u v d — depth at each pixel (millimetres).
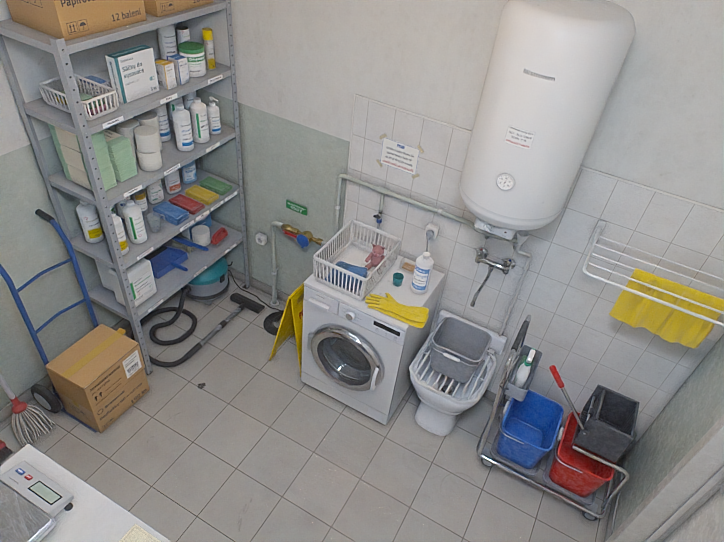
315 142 2930
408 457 3025
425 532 2721
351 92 2649
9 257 2612
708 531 2083
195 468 2855
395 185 2820
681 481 2207
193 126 2909
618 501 2863
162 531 2603
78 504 1781
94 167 2338
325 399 3263
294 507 2750
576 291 2645
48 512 1706
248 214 3533
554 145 1884
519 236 2463
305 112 2851
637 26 1936
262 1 2612
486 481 2963
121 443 2923
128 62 2377
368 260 2876
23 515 1677
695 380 2499
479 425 3232
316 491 2824
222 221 3707
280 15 2606
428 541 2689
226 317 3691
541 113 1815
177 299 3775
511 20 1750
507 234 2212
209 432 3021
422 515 2784
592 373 2877
